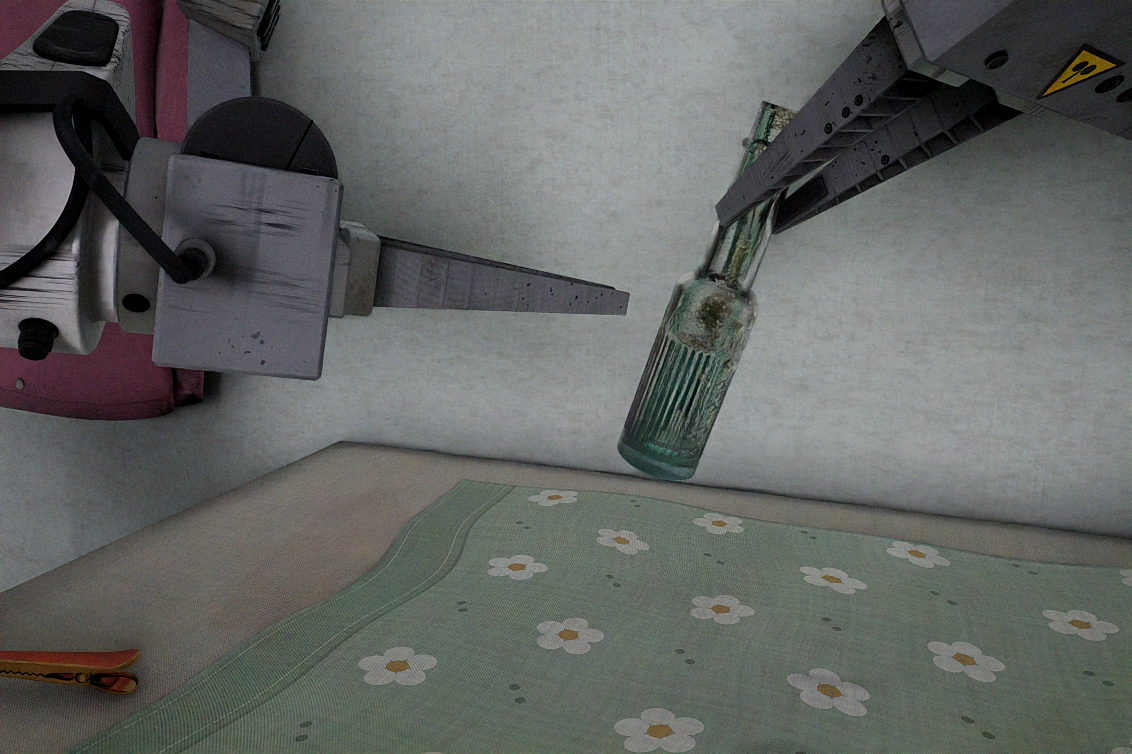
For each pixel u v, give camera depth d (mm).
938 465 639
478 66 699
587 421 724
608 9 658
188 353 281
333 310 293
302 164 311
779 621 468
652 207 674
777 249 649
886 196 618
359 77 735
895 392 640
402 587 500
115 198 237
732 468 691
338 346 791
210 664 425
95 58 324
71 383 818
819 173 381
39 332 296
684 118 654
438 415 770
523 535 575
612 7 656
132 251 302
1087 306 589
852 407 652
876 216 622
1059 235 587
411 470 704
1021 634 457
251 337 286
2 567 992
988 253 603
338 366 795
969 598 496
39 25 759
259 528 587
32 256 280
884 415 646
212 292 279
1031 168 585
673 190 666
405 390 776
